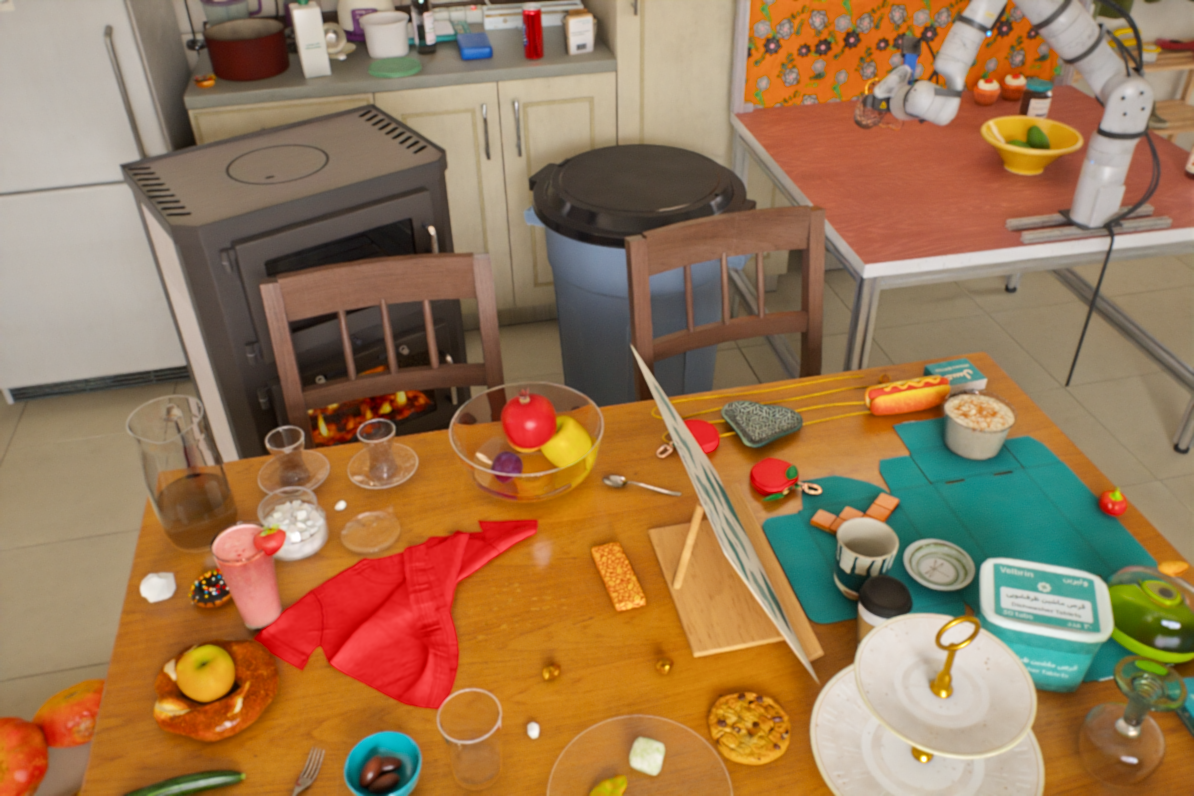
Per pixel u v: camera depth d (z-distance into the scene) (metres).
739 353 3.221
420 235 2.118
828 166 2.603
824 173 2.567
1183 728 1.188
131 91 2.538
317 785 1.147
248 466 1.619
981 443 1.572
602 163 2.658
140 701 1.245
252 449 2.177
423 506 1.534
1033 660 1.204
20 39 2.412
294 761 1.173
